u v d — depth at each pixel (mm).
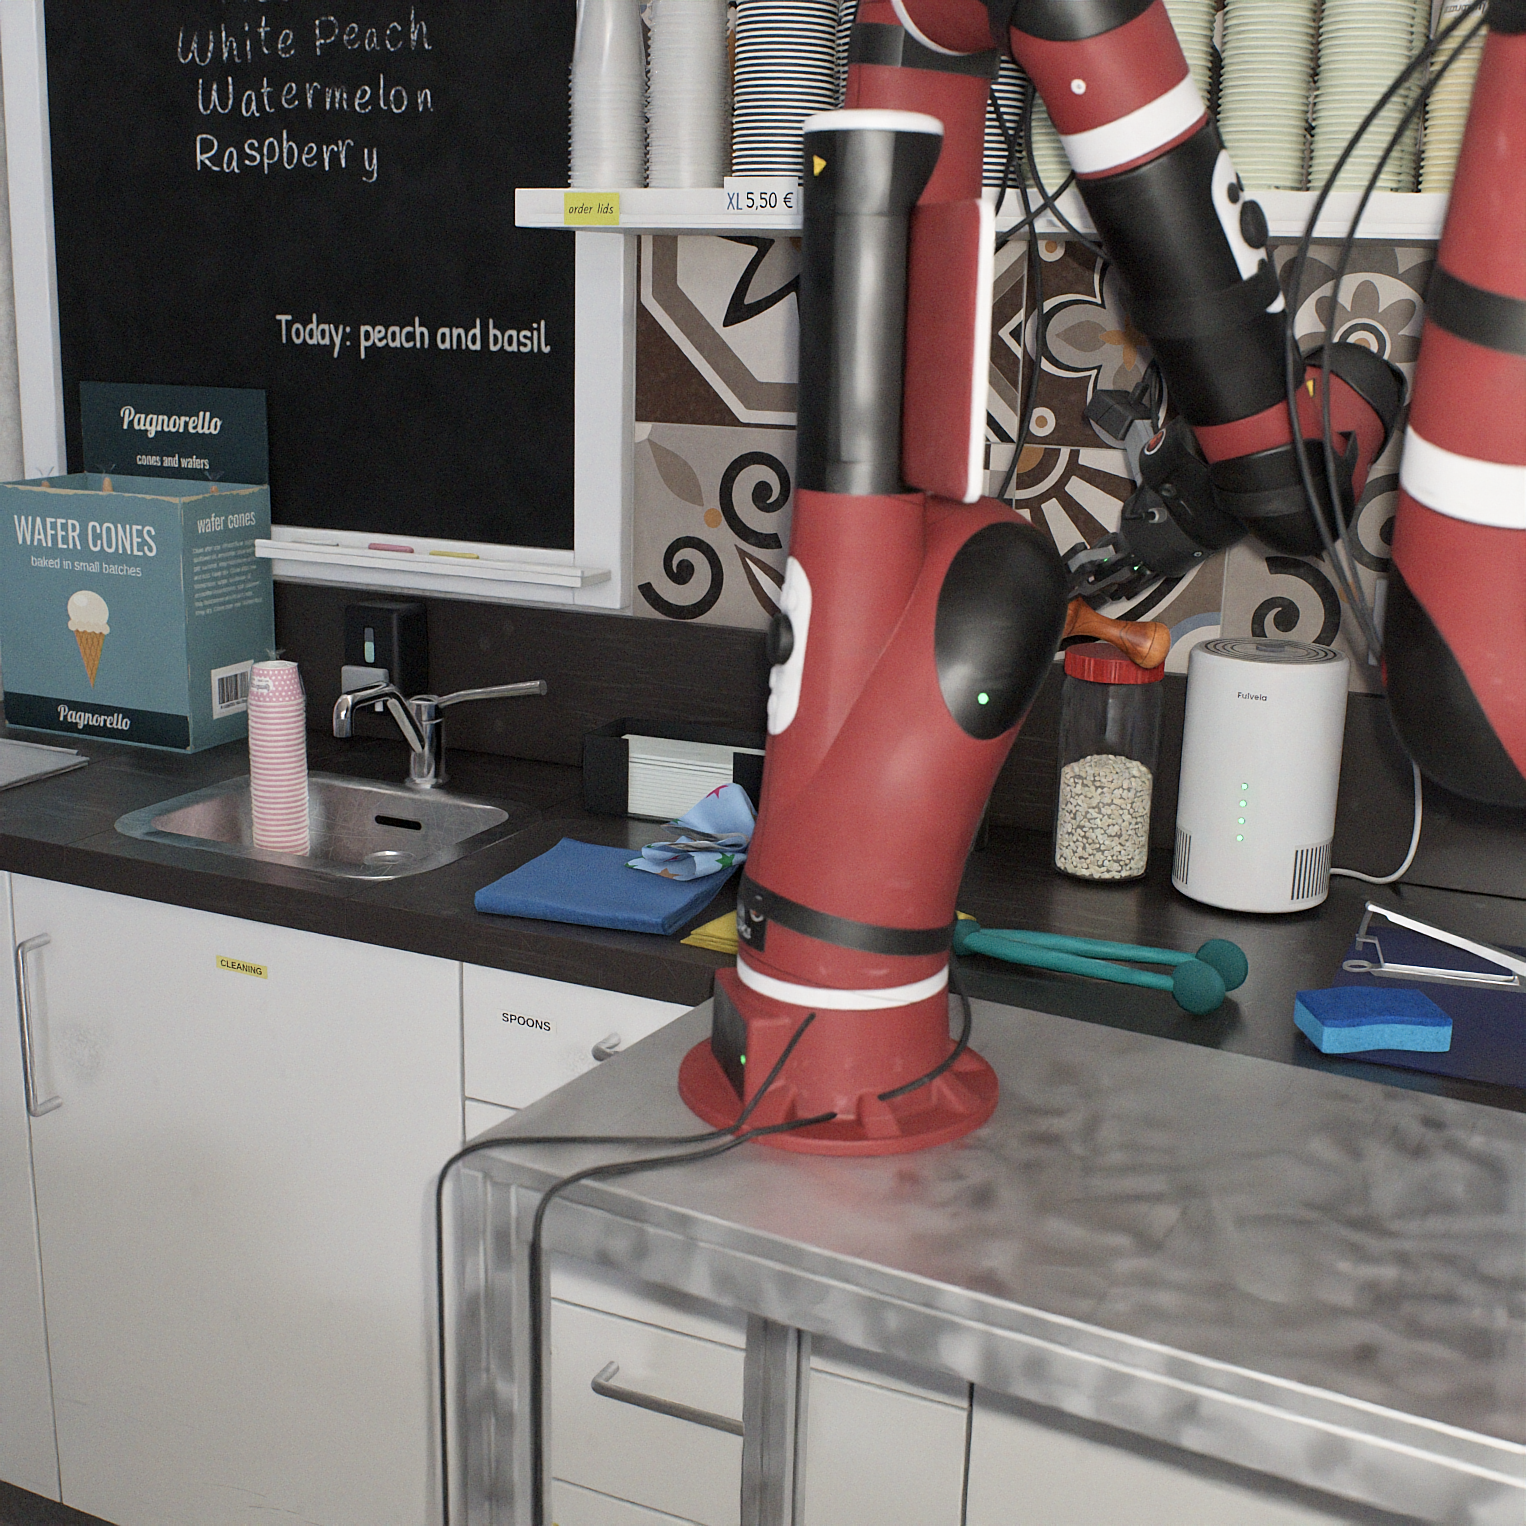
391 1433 1886
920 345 1092
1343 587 1108
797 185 1734
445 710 2289
